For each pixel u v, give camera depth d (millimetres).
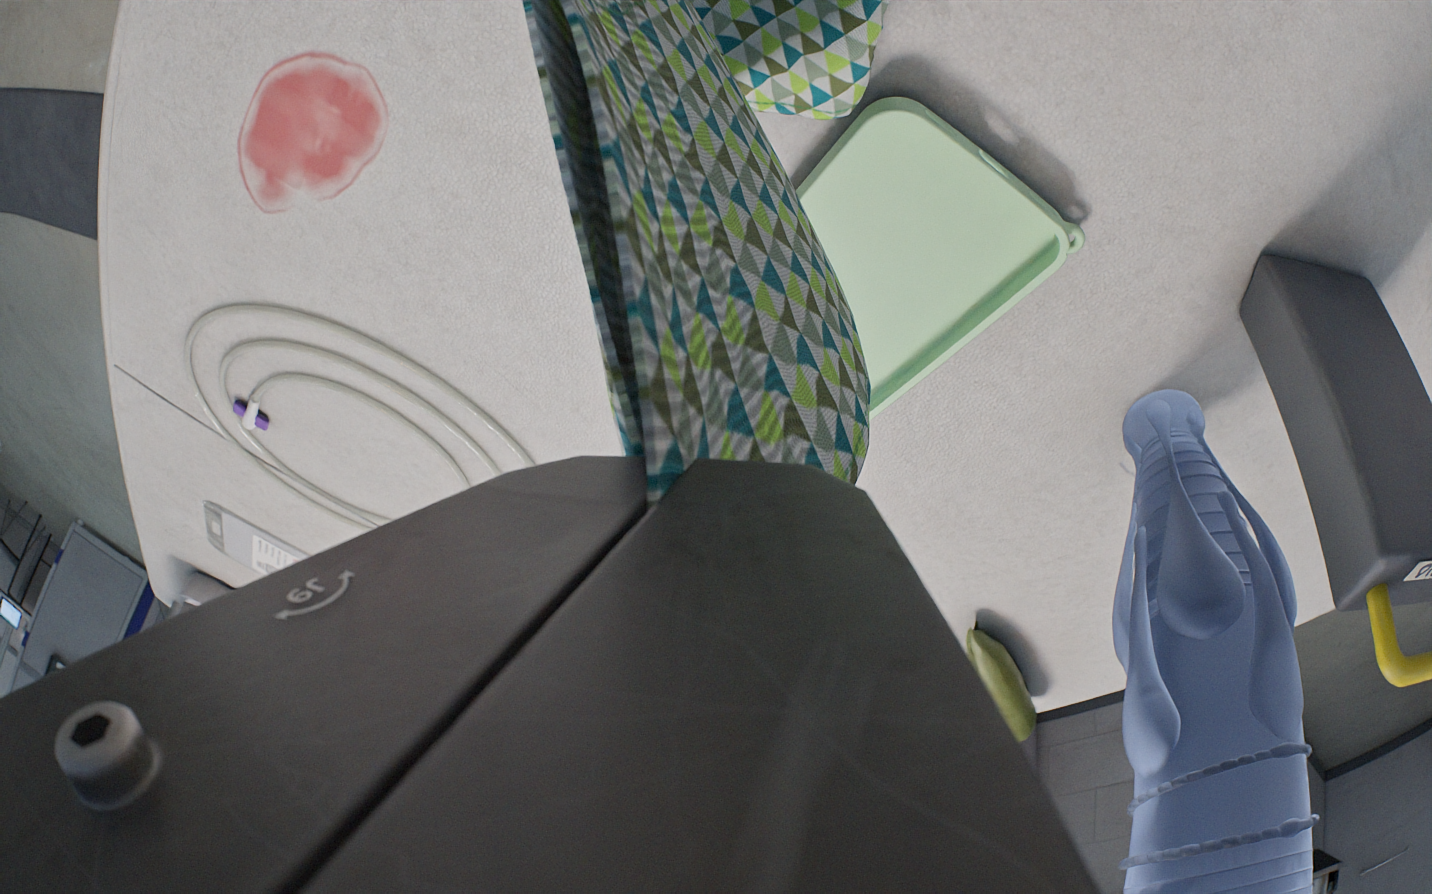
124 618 3317
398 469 391
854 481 109
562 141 59
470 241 251
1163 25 141
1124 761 1994
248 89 204
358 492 424
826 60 168
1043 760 2272
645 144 77
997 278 217
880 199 204
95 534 3439
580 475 61
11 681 2553
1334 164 148
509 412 329
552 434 337
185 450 438
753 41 175
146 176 239
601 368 295
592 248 71
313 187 239
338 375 331
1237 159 163
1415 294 165
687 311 78
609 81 64
